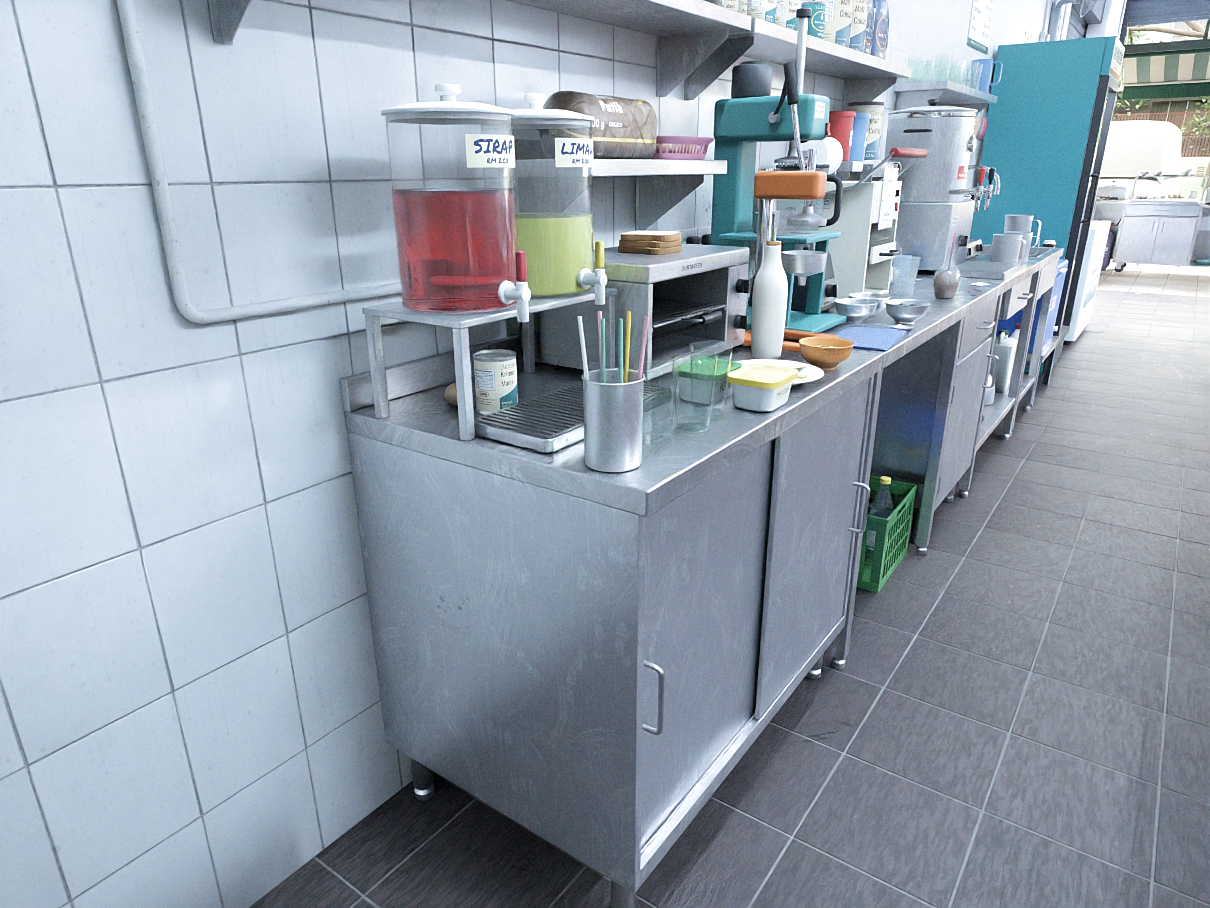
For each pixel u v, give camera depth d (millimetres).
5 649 1038
